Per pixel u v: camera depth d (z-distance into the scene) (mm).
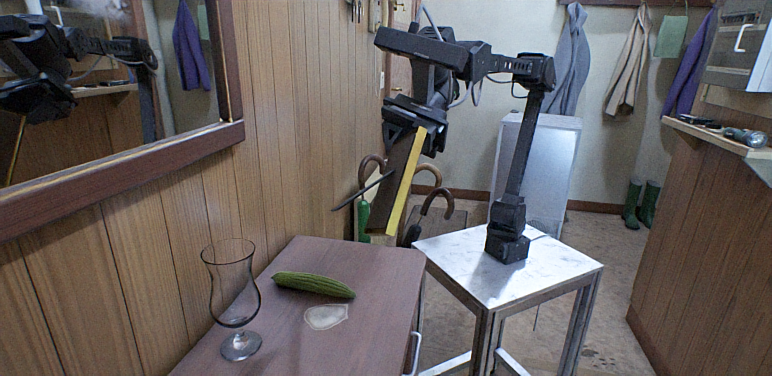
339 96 1354
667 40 2632
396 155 522
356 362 655
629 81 2734
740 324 1228
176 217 621
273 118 903
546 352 1766
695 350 1433
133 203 535
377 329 731
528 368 1675
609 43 2835
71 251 455
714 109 1463
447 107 605
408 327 739
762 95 1213
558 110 2881
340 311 775
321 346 686
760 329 1148
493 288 1009
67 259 451
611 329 1926
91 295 486
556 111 2870
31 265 413
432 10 2981
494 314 953
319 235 1293
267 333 711
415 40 499
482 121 3201
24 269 406
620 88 2743
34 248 414
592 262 1148
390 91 2096
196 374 621
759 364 1139
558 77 2784
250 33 775
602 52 2864
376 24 1649
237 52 738
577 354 1248
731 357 1252
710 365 1345
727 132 1233
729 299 1287
